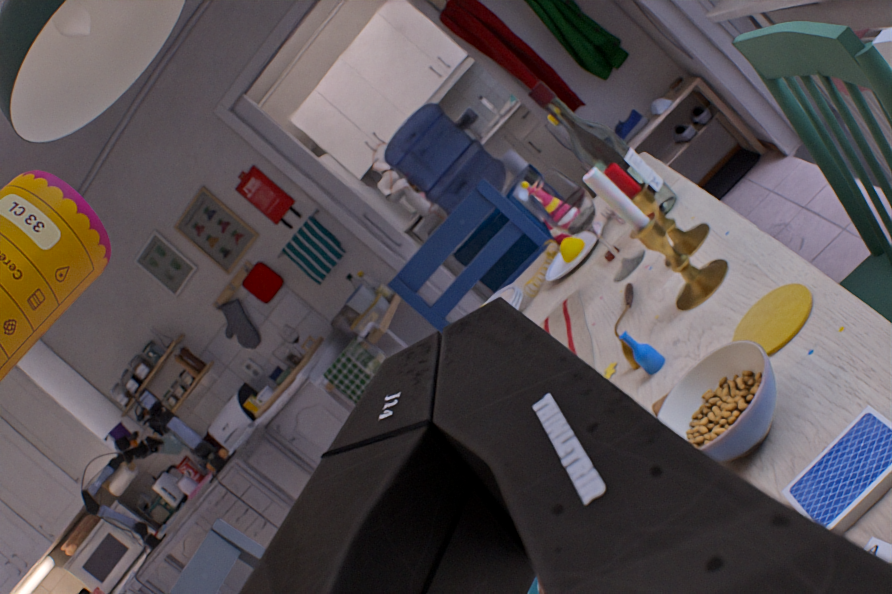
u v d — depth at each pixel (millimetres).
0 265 220
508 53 3065
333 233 3545
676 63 3130
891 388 448
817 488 432
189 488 3657
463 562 72
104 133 3320
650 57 3132
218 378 3871
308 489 75
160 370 3902
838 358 522
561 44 3049
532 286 1517
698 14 2542
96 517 3928
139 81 3237
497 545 76
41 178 242
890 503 383
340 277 3622
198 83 3329
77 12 812
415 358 86
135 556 3877
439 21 3143
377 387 86
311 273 3564
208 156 3454
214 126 3399
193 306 3746
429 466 71
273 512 3442
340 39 5334
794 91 915
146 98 3371
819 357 544
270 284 3626
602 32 2956
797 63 822
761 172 2851
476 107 5440
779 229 2372
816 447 476
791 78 908
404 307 3651
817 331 570
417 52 5000
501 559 76
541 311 1322
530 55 3097
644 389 767
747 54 938
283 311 3704
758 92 2649
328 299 3669
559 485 52
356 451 76
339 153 5299
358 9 5244
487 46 3105
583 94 3218
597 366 922
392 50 5007
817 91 849
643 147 3279
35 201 236
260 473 2900
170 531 3079
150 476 4163
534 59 3106
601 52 3086
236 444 3534
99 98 976
